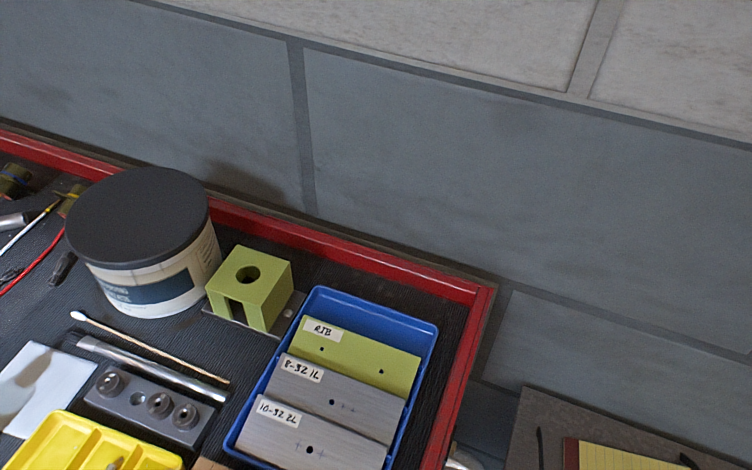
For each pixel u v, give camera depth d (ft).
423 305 1.514
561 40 1.055
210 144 1.693
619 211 1.295
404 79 1.252
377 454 1.201
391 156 1.438
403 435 1.277
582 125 1.170
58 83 1.757
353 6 1.167
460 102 1.240
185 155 1.783
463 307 1.515
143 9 1.402
